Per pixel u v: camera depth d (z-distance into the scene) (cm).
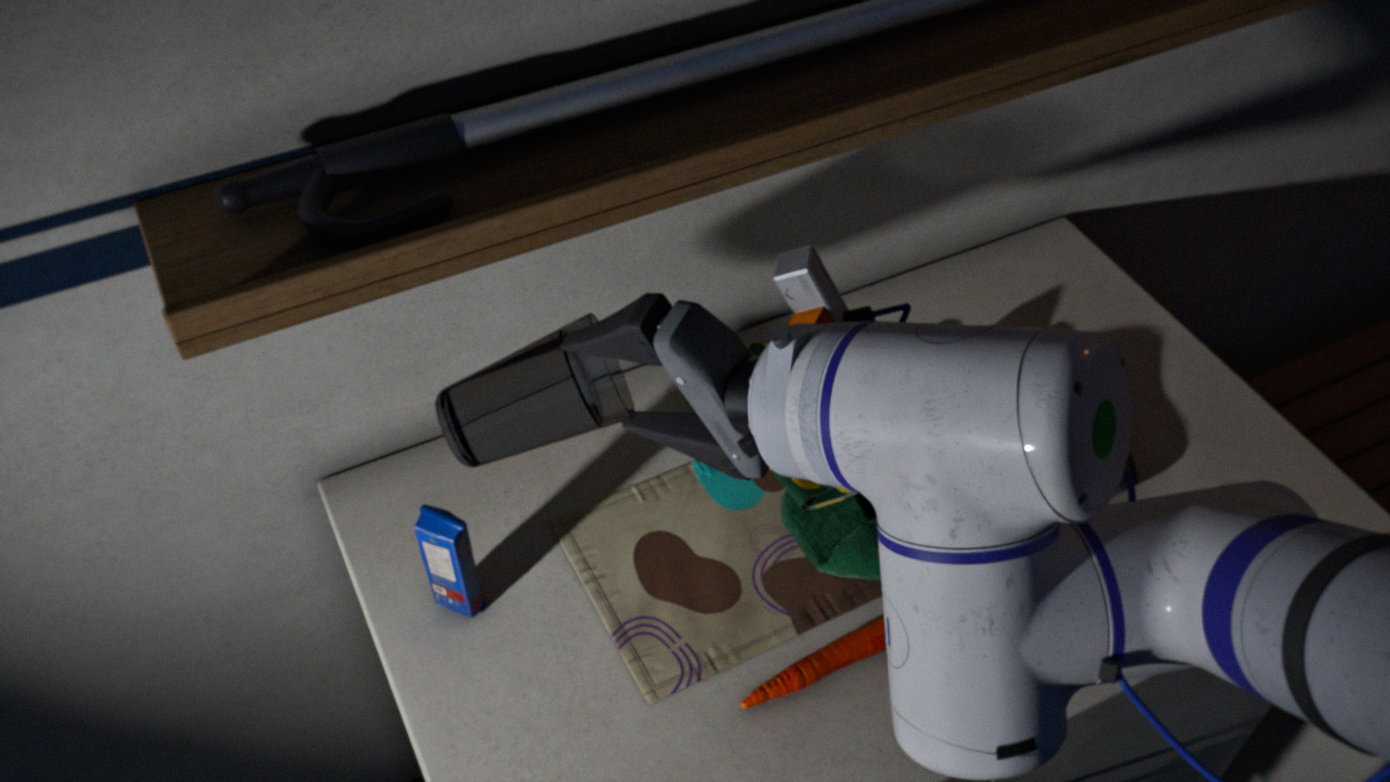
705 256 110.1
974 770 67.8
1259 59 128.0
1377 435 151.9
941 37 94.6
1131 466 104.5
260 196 79.0
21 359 85.8
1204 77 125.8
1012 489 61.7
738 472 82.9
